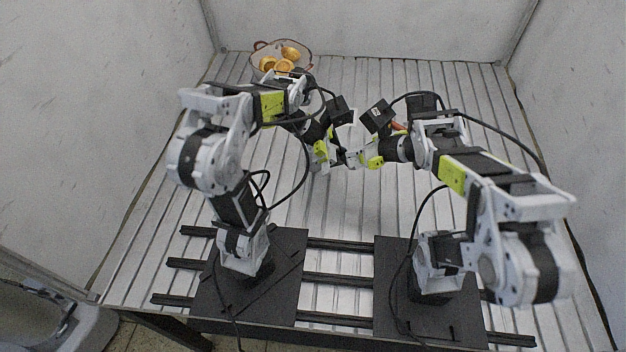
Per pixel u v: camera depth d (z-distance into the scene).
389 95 1.141
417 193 0.887
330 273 0.734
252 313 0.679
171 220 0.849
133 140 0.869
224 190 0.453
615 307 0.669
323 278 0.728
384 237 0.780
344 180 0.933
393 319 0.667
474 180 0.383
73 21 0.657
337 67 1.248
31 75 0.585
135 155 0.884
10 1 0.540
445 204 0.864
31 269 0.588
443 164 0.473
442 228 0.821
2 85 0.538
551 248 0.343
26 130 0.581
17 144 0.564
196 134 0.422
